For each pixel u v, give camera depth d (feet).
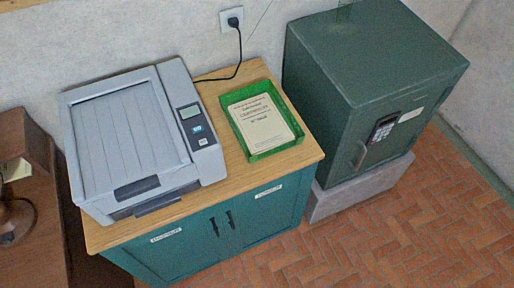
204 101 3.938
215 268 5.405
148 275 4.241
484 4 5.338
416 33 3.863
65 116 3.036
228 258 5.196
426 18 5.325
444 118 6.969
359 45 3.765
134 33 3.393
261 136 3.603
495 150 6.102
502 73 5.464
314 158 3.496
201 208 3.257
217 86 4.065
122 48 3.469
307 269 5.384
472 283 5.238
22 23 2.874
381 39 3.815
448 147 6.604
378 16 4.041
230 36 3.945
